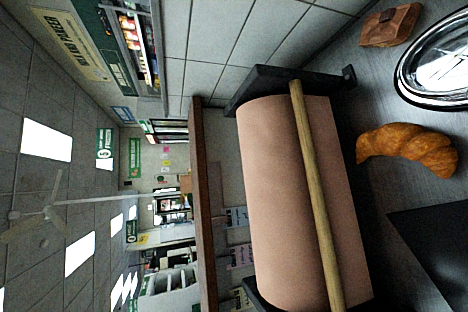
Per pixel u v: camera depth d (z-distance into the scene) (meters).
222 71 0.494
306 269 0.294
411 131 0.237
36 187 2.471
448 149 0.217
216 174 0.658
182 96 0.624
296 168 0.327
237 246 0.622
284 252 0.306
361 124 0.342
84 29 2.438
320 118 0.353
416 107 0.263
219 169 0.666
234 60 0.451
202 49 0.404
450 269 0.226
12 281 1.995
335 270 0.263
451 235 0.225
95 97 4.346
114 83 3.814
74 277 3.239
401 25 0.253
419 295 0.265
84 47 2.749
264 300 0.339
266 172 0.339
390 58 0.291
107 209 5.090
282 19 0.339
